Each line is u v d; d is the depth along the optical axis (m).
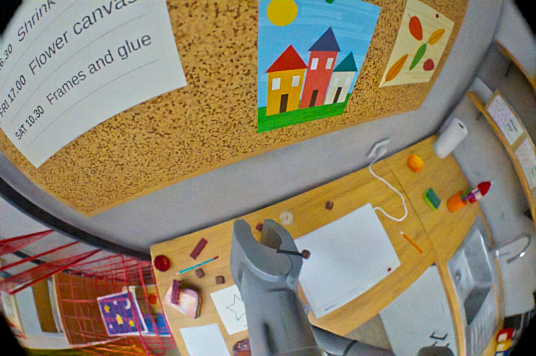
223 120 0.252
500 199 0.427
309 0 0.140
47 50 0.051
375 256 0.523
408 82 0.318
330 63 0.227
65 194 0.199
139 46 0.121
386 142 0.597
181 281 0.509
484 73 0.362
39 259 0.292
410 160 0.685
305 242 0.561
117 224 0.391
